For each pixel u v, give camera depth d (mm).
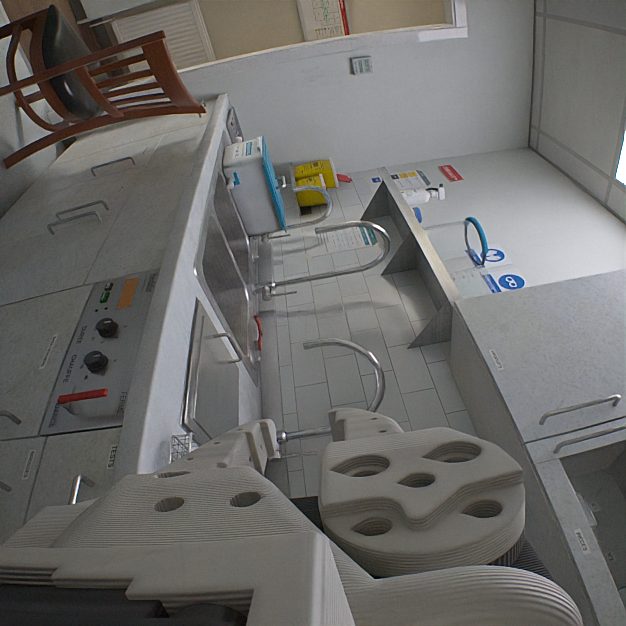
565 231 1718
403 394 1267
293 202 2238
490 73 2024
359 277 1696
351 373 1356
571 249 1627
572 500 669
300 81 1989
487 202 1966
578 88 1702
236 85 1966
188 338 832
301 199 2091
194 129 1649
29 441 611
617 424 754
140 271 913
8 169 1573
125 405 639
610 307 974
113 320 802
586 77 1615
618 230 1671
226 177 1540
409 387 1281
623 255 1552
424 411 1212
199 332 882
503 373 895
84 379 695
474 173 2196
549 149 2141
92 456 576
